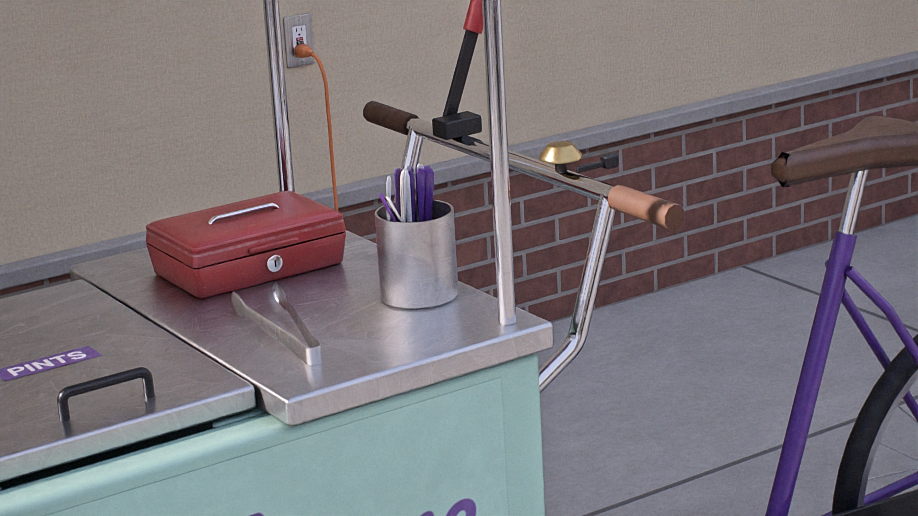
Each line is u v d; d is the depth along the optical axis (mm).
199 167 4349
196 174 4349
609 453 4210
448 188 4694
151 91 4241
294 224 2518
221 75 4324
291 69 4417
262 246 2487
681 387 4528
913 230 5492
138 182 4276
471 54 2709
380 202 4597
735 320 4912
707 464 4131
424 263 2377
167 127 4282
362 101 4540
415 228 2362
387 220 2374
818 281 5145
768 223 5298
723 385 4526
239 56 4337
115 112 4206
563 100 4858
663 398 4474
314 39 4431
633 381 4578
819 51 5293
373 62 4531
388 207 2366
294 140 4465
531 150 4777
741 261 5277
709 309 4995
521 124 4805
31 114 4102
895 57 5431
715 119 5106
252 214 2555
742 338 4795
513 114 4784
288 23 4379
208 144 4347
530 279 4896
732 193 5200
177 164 4317
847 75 5301
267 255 2501
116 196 4255
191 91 4293
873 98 5405
